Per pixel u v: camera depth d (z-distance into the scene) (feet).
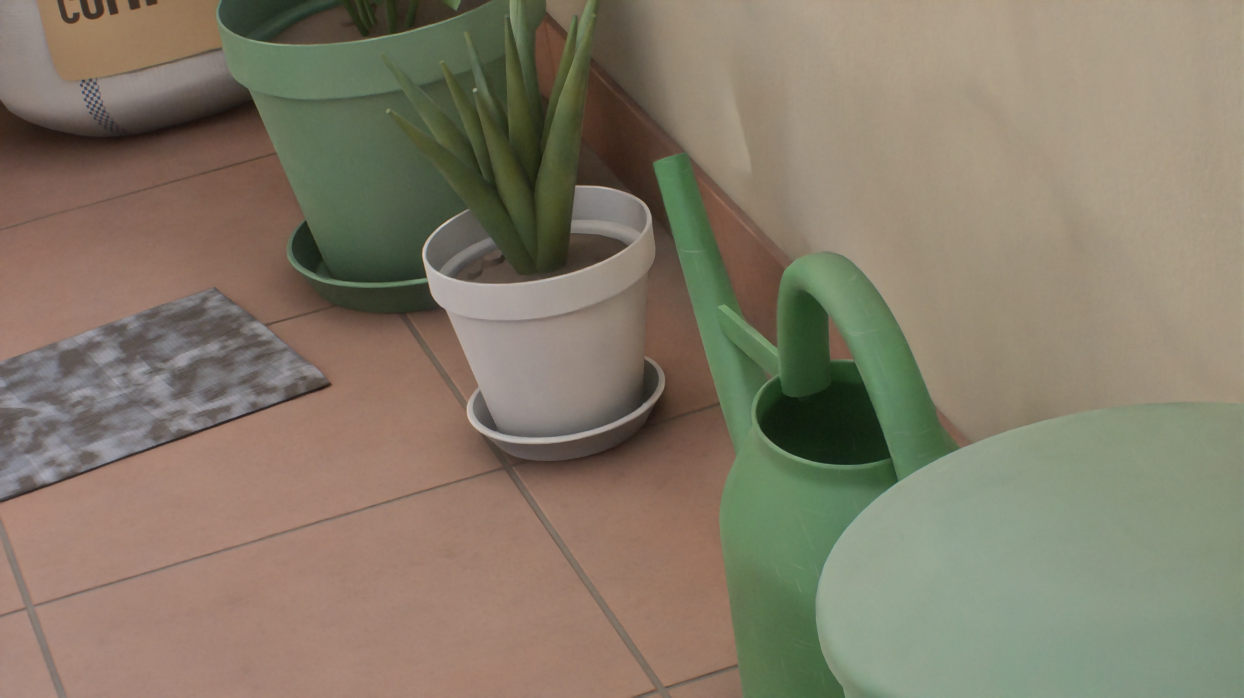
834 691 5.777
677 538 6.852
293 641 6.734
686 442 7.200
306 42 7.996
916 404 5.499
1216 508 4.296
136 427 7.636
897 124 6.367
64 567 7.149
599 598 6.702
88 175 9.027
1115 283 5.533
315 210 7.968
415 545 6.996
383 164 7.790
